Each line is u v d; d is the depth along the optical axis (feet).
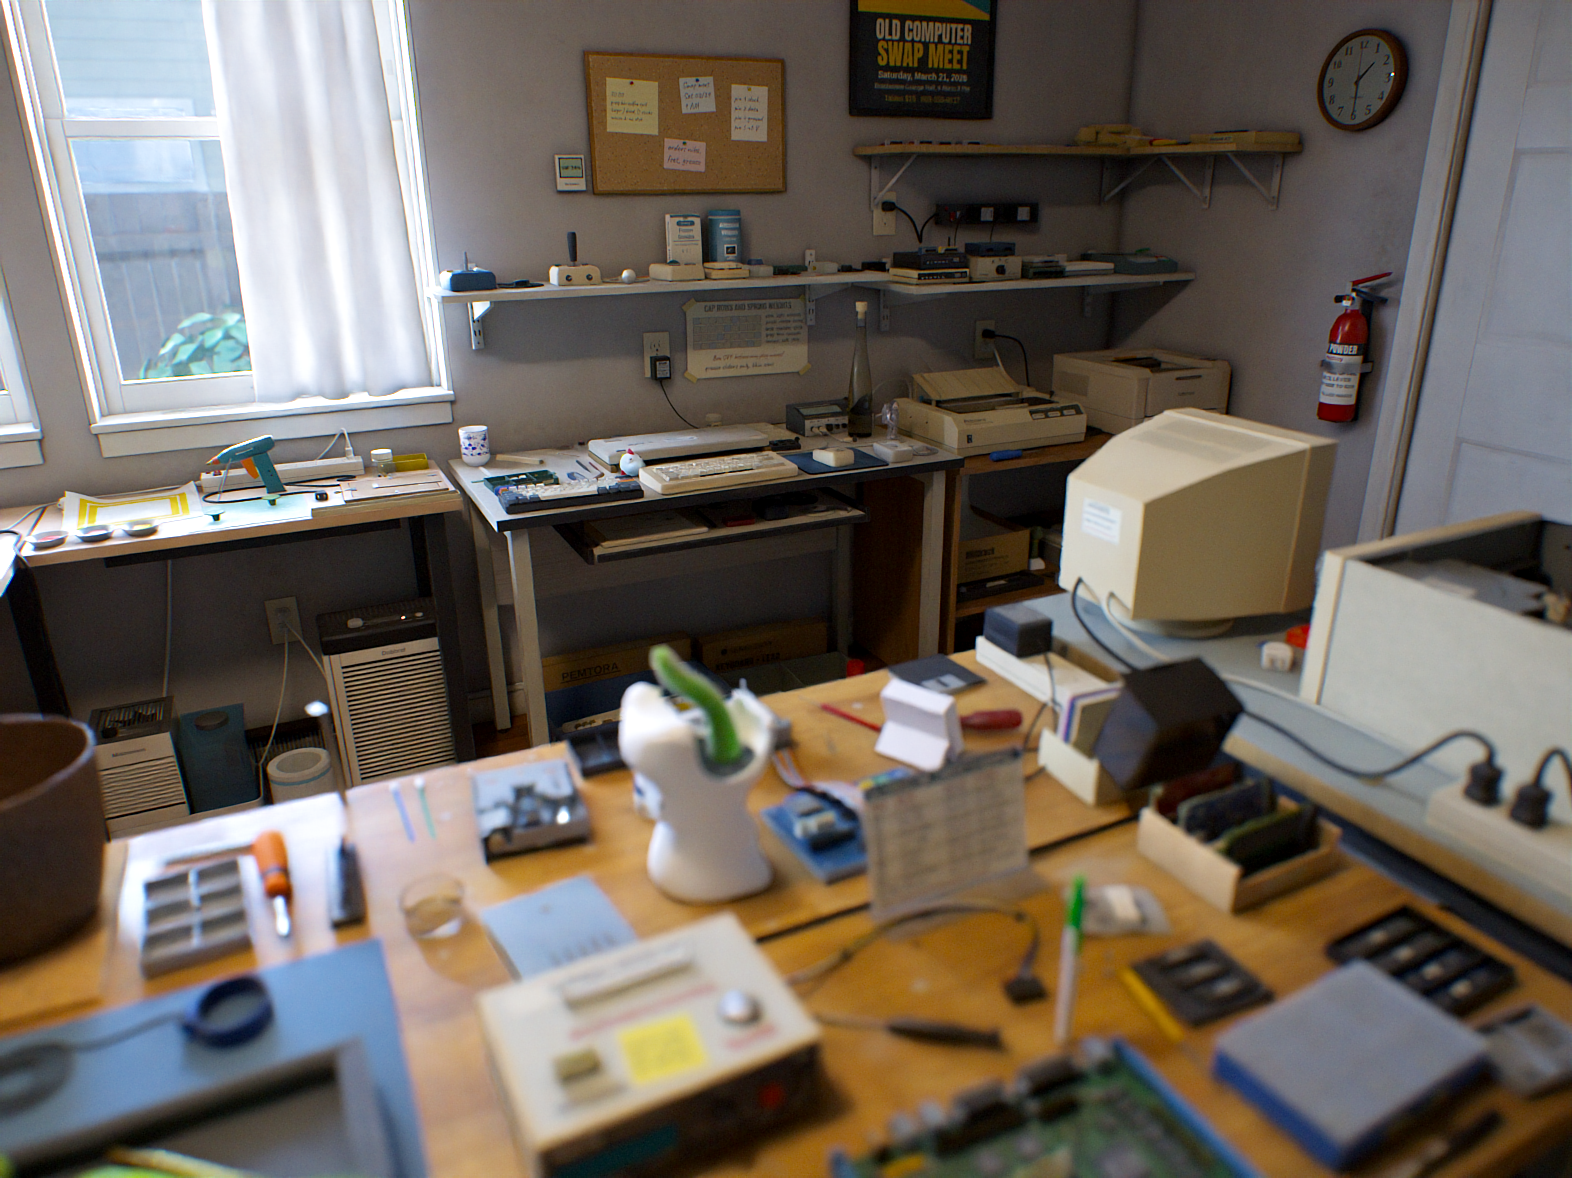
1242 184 9.553
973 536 10.124
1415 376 8.403
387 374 7.968
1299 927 3.015
